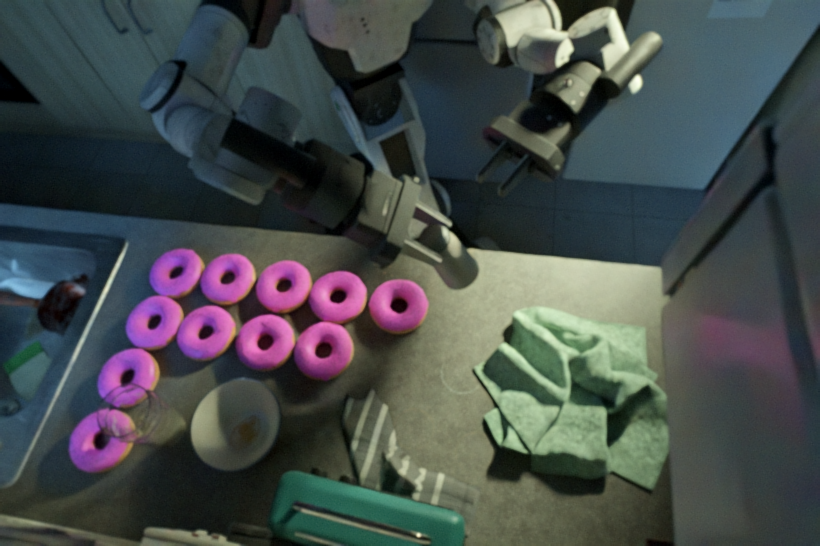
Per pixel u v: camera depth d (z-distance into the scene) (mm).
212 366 958
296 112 587
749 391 255
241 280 998
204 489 856
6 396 1144
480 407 880
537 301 962
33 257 1175
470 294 980
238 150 536
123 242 1104
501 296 973
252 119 567
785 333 231
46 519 856
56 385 963
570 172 2092
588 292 961
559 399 831
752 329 259
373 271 1022
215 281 1005
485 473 831
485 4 951
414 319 932
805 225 225
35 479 888
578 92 689
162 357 975
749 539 242
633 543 767
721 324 292
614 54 710
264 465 866
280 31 1741
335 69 1090
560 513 794
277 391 925
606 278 971
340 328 939
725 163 2041
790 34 1447
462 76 1699
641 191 2133
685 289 349
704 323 314
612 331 917
